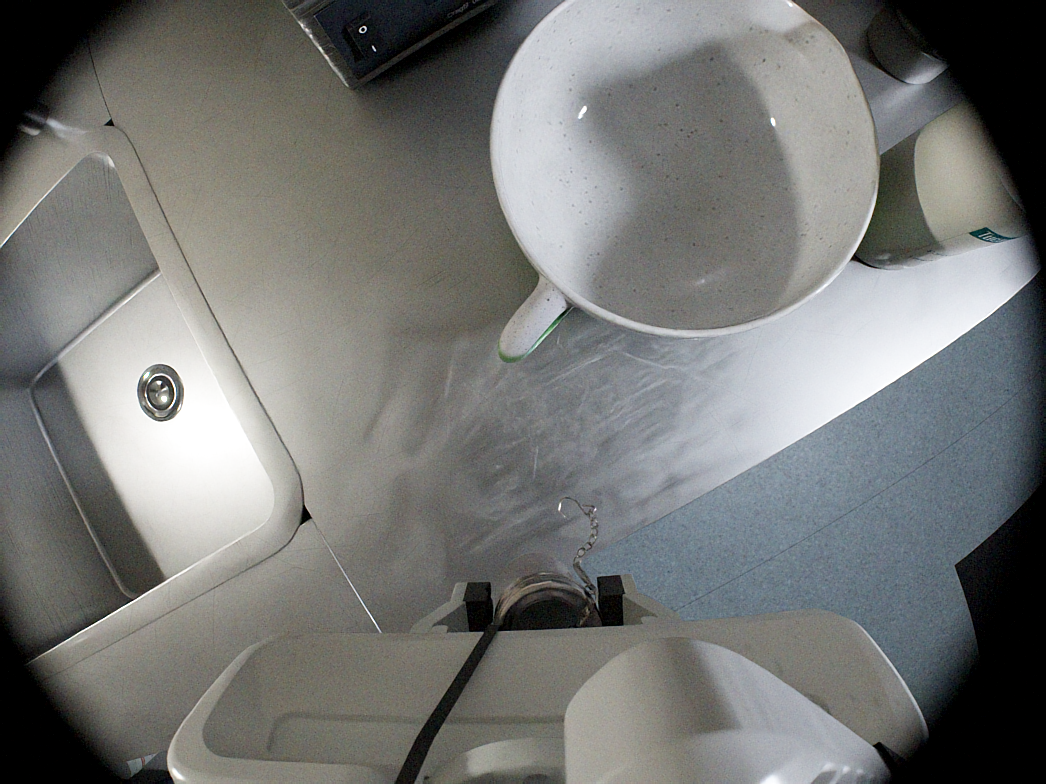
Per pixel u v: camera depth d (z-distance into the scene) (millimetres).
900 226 247
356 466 342
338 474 343
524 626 178
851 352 306
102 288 531
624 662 54
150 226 350
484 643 144
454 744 112
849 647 123
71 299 511
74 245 440
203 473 575
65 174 358
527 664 136
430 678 133
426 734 100
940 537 1137
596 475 326
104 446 589
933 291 298
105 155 364
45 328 523
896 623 1156
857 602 1166
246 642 357
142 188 349
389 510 341
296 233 339
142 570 591
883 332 303
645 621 161
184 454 576
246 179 341
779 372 311
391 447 339
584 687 56
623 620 183
